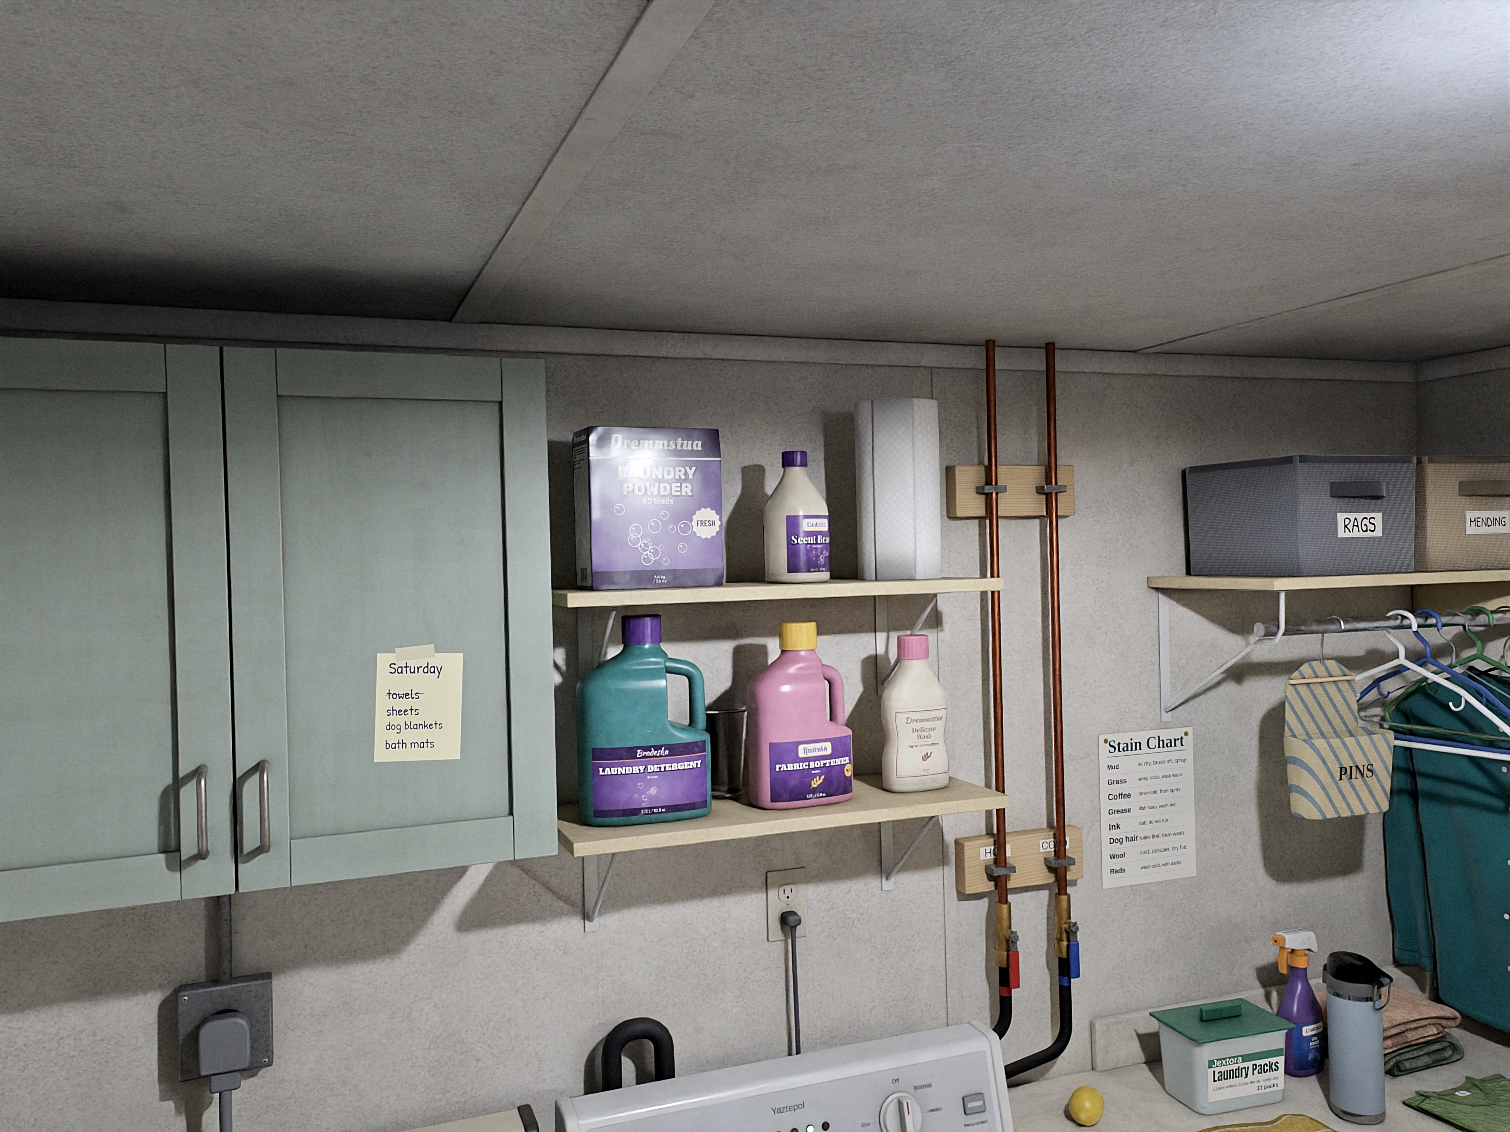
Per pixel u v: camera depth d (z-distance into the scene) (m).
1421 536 2.118
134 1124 1.641
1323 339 2.152
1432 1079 2.139
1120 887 2.219
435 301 1.645
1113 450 2.211
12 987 1.590
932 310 1.787
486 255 1.403
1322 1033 2.168
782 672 1.770
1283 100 0.980
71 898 1.330
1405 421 2.465
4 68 0.865
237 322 1.672
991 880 2.077
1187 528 2.272
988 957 2.119
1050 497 2.091
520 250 1.368
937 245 1.406
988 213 1.278
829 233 1.341
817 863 2.000
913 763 1.860
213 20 0.792
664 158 1.075
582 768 1.691
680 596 1.642
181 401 1.366
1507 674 2.310
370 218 1.244
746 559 1.953
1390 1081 2.132
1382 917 2.446
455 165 1.083
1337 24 0.841
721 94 0.930
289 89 0.906
